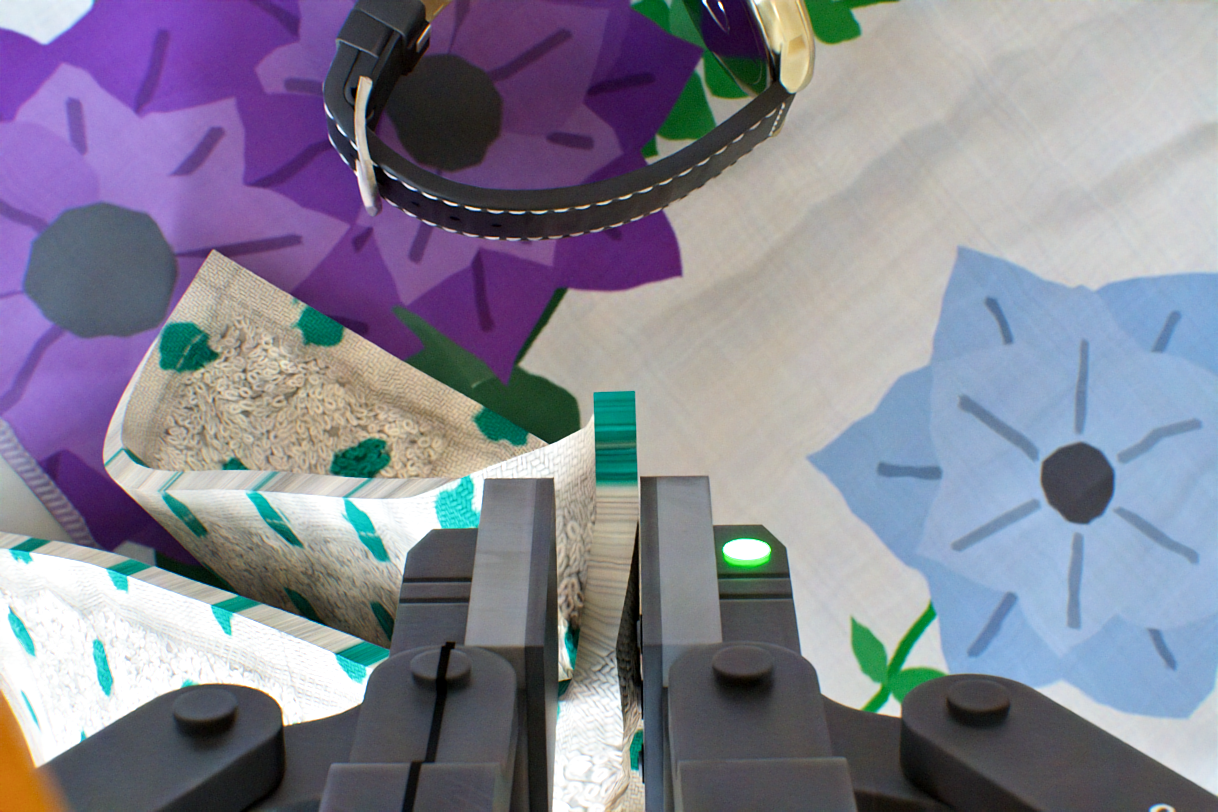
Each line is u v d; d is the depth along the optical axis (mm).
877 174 458
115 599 342
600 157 446
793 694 195
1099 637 453
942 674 444
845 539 444
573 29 449
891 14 465
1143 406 463
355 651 277
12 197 420
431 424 426
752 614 218
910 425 451
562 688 243
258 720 192
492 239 429
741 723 191
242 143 431
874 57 462
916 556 447
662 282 445
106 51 428
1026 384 458
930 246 458
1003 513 452
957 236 460
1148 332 466
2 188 420
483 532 225
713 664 196
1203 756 453
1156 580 457
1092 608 453
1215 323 469
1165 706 453
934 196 460
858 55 462
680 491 232
